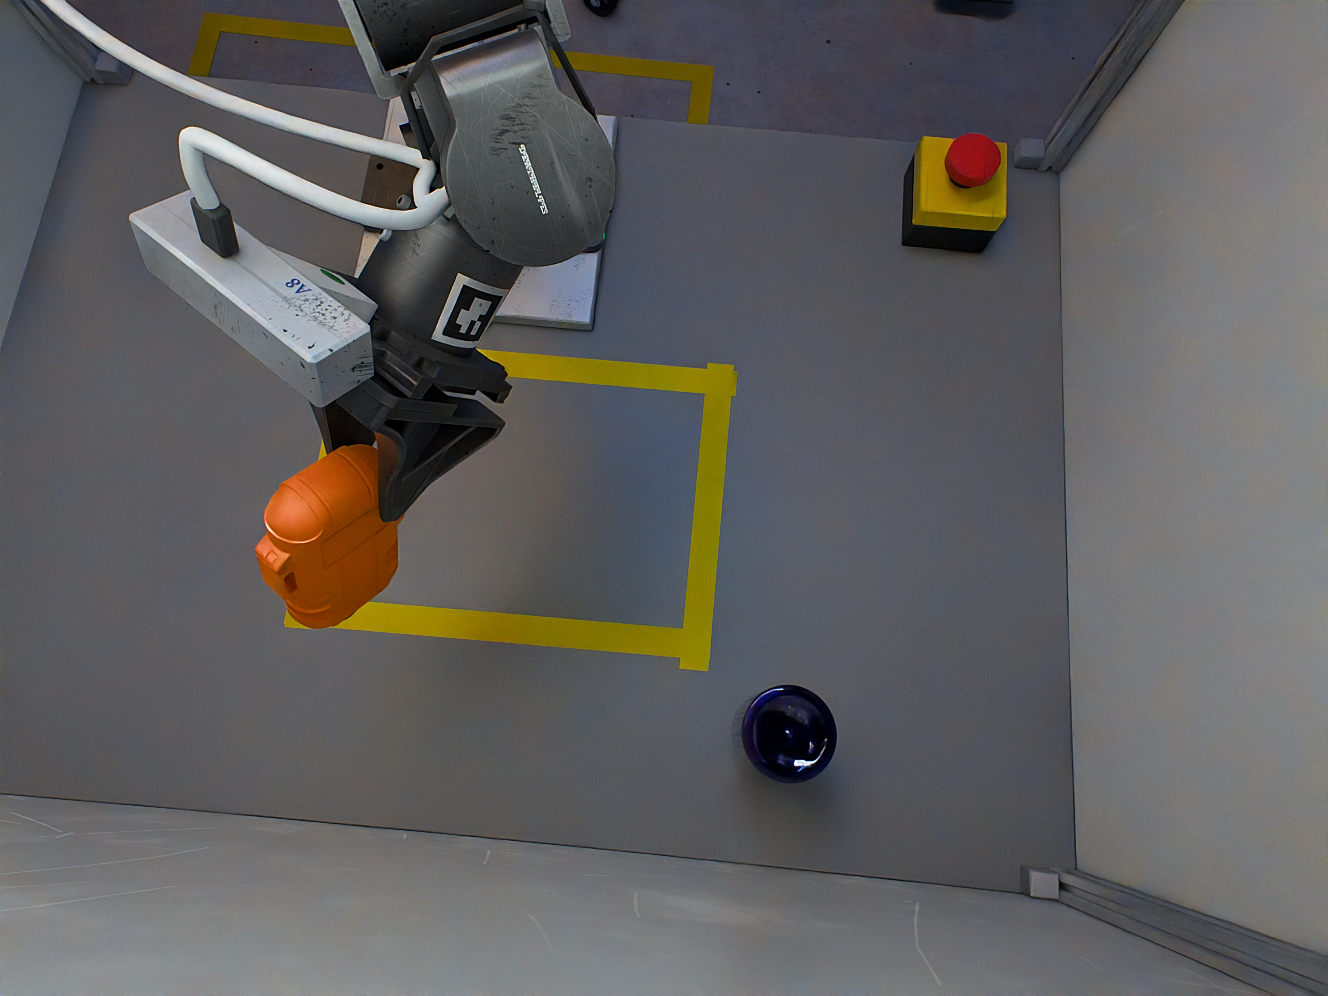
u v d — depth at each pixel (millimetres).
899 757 628
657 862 577
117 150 750
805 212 743
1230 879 452
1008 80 1736
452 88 276
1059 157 740
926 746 630
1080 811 612
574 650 645
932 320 718
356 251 729
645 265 728
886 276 728
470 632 648
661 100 1716
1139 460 577
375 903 384
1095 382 649
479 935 346
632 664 643
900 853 612
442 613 651
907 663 646
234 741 626
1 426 686
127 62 340
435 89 313
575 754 626
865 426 693
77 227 731
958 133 1704
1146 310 587
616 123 748
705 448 687
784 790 622
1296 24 467
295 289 294
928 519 674
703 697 638
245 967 281
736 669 643
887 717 635
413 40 332
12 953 276
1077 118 691
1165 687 523
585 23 1761
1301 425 431
